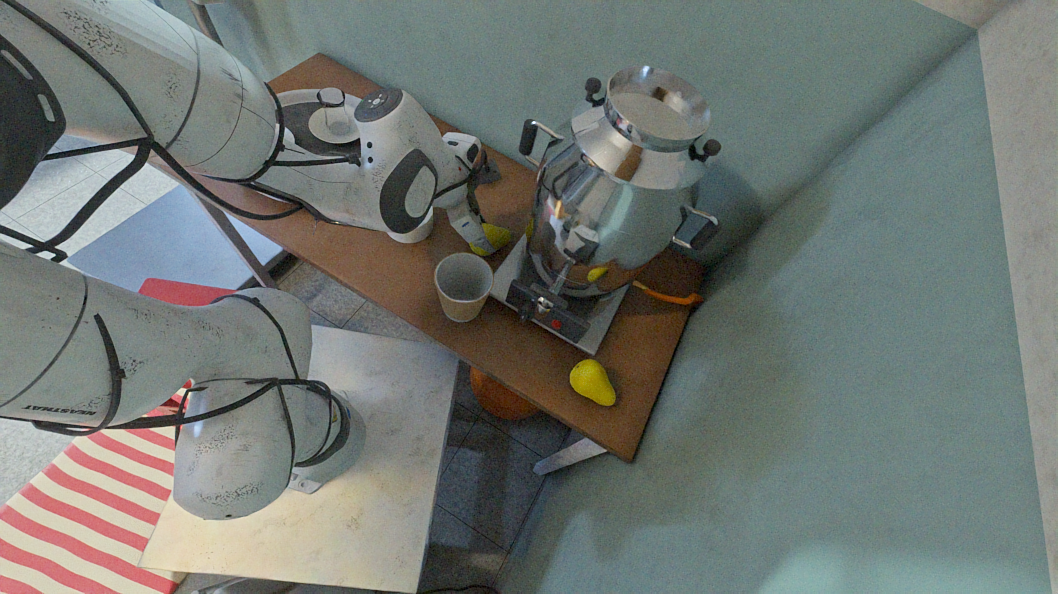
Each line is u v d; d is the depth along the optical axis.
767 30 0.570
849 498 0.293
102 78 0.251
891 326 0.346
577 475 1.022
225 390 0.402
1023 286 0.263
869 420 0.314
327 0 0.919
